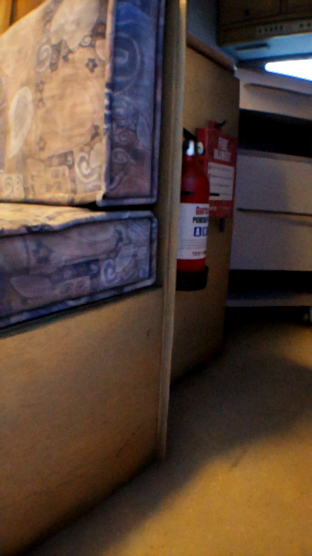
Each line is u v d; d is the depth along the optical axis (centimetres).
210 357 96.2
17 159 48.5
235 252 108.6
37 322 34.0
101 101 36.3
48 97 40.8
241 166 101.2
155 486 51.2
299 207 106.7
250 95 95.2
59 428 37.7
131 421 48.6
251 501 47.7
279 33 169.6
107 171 37.5
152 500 48.3
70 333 36.5
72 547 38.6
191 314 83.0
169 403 75.0
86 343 38.6
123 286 43.5
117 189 39.2
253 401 75.9
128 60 35.1
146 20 35.4
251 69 91.9
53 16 37.4
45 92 41.1
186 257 59.8
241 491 50.0
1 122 50.4
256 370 90.1
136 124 38.4
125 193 40.8
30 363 33.0
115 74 35.2
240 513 45.5
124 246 40.9
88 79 36.2
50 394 35.8
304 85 95.6
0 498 32.2
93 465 43.8
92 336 39.2
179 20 38.4
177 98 41.5
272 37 172.6
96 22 34.0
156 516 45.1
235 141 77.4
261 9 170.3
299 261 111.9
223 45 194.5
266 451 59.3
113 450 46.6
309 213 105.5
